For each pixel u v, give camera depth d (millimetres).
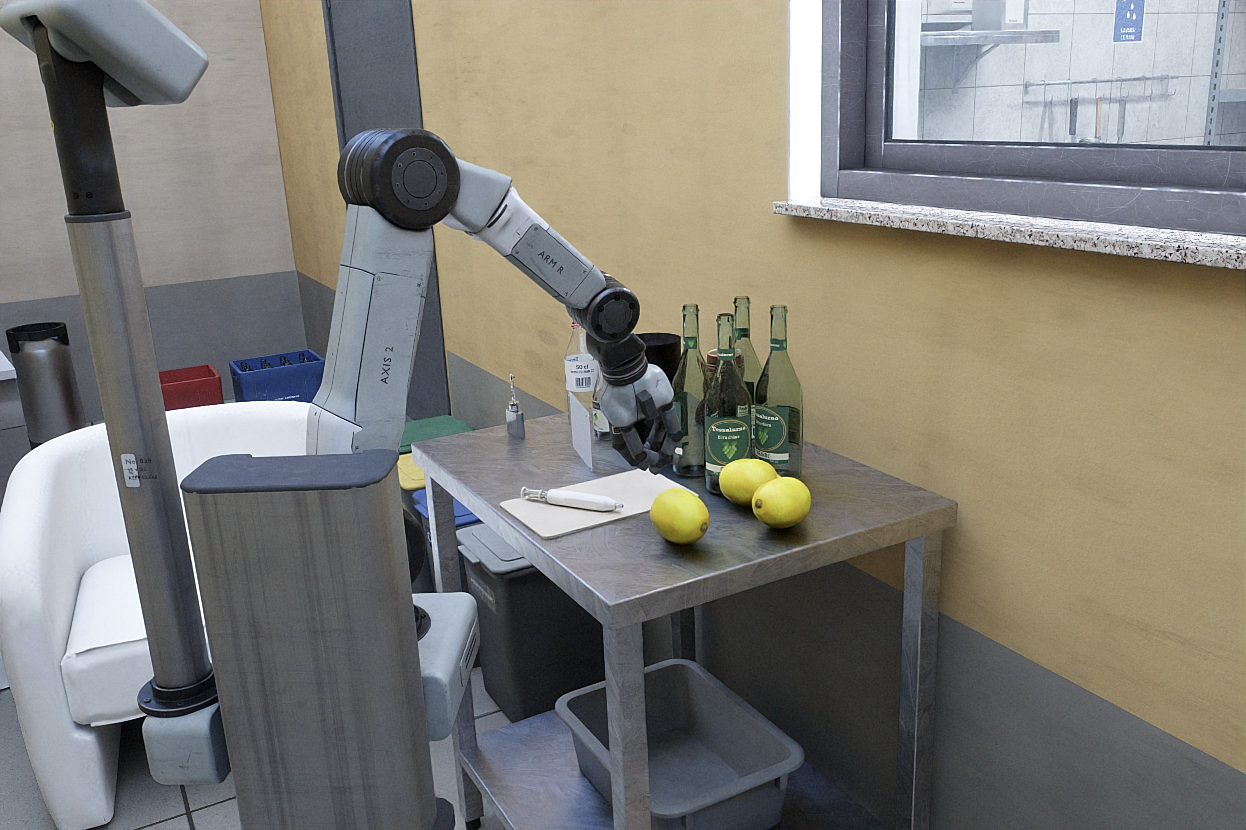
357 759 995
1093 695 1471
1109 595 1419
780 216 1899
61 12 828
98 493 2610
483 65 2958
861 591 1886
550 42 2572
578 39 2445
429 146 1059
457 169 1084
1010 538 1555
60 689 2171
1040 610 1529
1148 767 1412
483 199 1121
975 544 1620
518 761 2114
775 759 1923
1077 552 1453
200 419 2734
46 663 2144
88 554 2603
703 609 2404
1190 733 1347
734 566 1422
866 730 1946
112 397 956
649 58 2190
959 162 1685
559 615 2540
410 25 3389
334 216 4740
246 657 966
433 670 1091
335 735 988
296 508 922
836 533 1512
